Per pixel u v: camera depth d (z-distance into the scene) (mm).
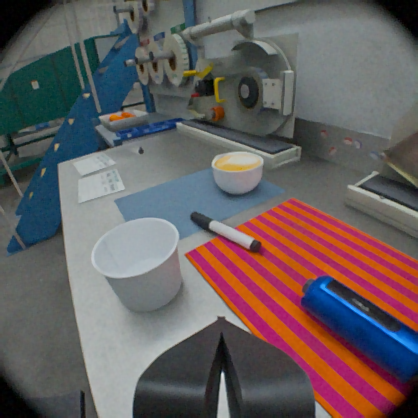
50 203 1792
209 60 687
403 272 265
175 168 608
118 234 287
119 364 214
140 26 1083
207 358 75
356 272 275
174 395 56
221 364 105
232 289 274
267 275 286
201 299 271
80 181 592
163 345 228
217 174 433
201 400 56
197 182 525
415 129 319
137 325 249
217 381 95
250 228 366
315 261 298
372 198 356
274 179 507
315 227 354
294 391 56
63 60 2711
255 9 573
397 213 328
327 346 207
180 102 1186
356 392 170
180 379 61
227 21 516
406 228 323
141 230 301
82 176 625
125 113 1268
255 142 597
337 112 526
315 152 587
